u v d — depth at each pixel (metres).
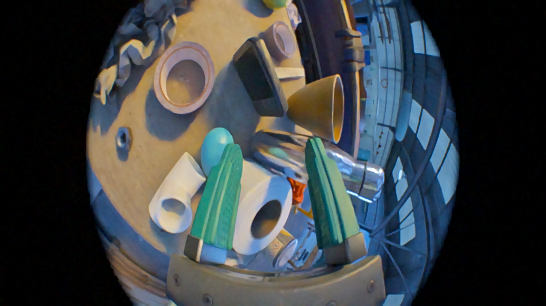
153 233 0.097
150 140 0.096
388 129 5.308
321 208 0.059
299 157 0.144
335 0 0.295
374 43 3.164
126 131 0.052
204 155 0.138
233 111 0.201
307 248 5.127
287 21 0.236
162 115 0.106
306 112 0.233
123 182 0.054
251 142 0.235
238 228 0.133
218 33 0.132
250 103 0.225
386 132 5.559
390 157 5.636
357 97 0.671
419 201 1.483
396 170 4.455
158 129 0.105
